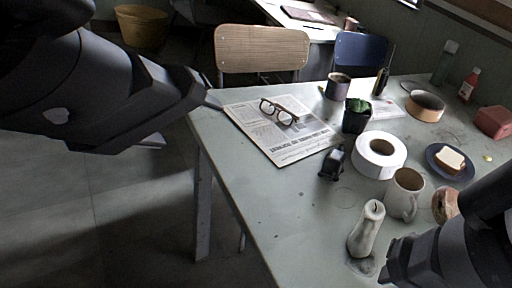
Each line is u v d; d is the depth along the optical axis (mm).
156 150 1327
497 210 224
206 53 2236
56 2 165
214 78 1989
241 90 832
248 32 1075
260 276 1040
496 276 220
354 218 593
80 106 197
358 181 690
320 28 1614
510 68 1429
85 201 1037
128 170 1196
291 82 1524
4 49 157
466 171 892
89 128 234
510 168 214
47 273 838
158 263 959
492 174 228
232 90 816
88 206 1027
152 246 995
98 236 961
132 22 1862
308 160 688
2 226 891
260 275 1043
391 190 619
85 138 238
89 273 873
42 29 168
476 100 1572
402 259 297
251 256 1087
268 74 1693
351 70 1821
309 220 550
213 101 342
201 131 641
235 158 611
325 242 523
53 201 1000
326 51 1583
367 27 2068
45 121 188
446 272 253
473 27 1526
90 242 939
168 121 286
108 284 868
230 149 627
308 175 647
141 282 901
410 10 1794
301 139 739
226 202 1236
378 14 1980
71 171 1108
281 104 841
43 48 170
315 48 1516
